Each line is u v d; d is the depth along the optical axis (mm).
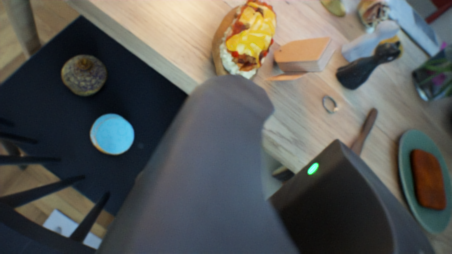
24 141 413
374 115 433
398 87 528
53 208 790
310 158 346
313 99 397
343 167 80
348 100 433
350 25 546
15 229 120
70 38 585
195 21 365
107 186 492
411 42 667
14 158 283
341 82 437
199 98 52
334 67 455
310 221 81
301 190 95
